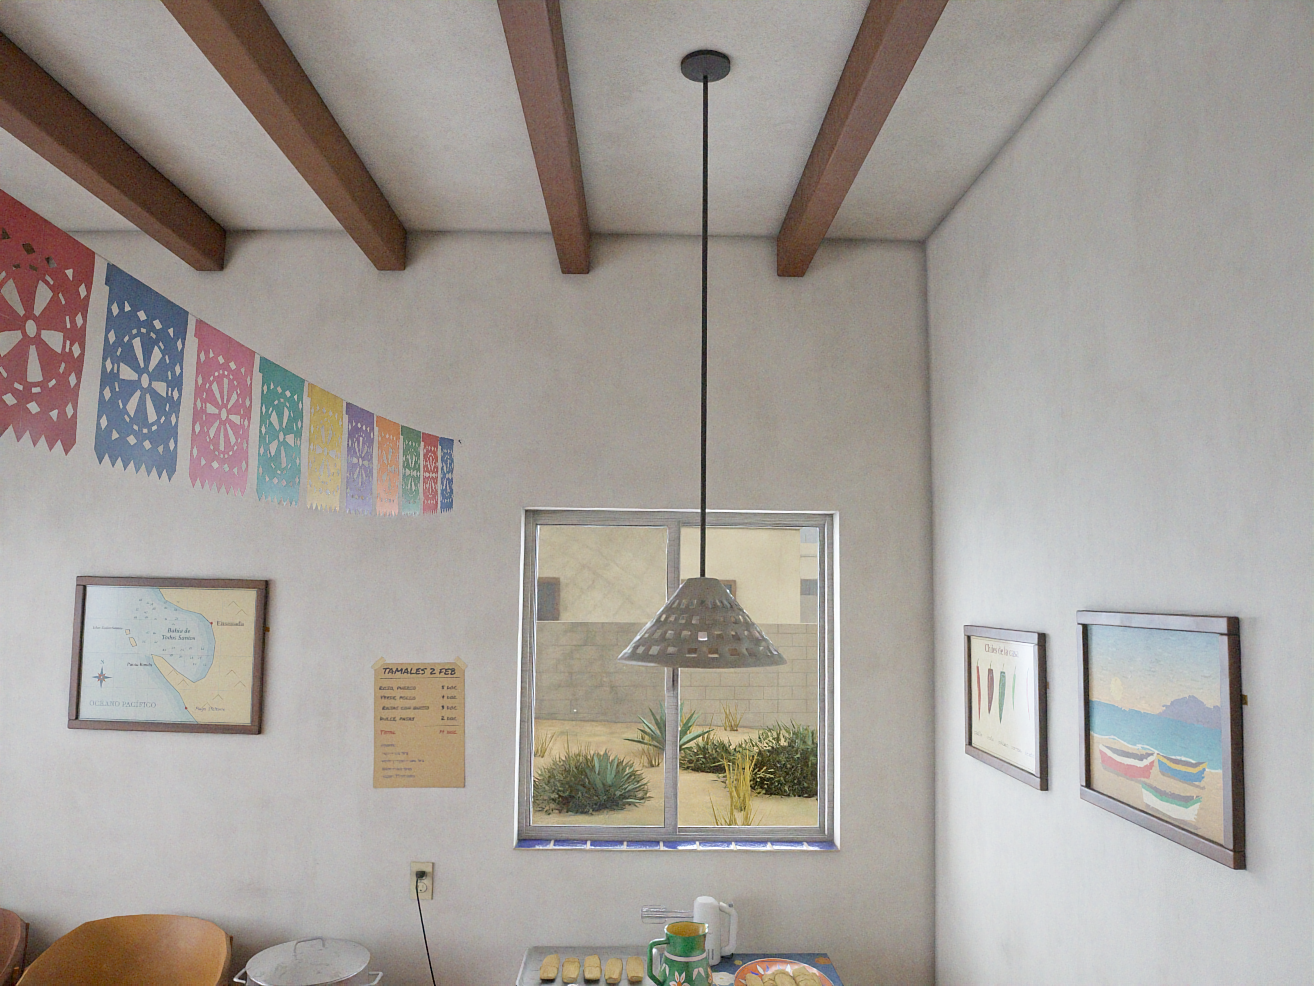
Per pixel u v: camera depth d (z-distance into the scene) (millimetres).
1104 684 1731
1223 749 1342
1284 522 1248
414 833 2702
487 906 2683
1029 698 2071
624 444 2837
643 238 2908
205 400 1162
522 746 2818
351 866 2687
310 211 2741
